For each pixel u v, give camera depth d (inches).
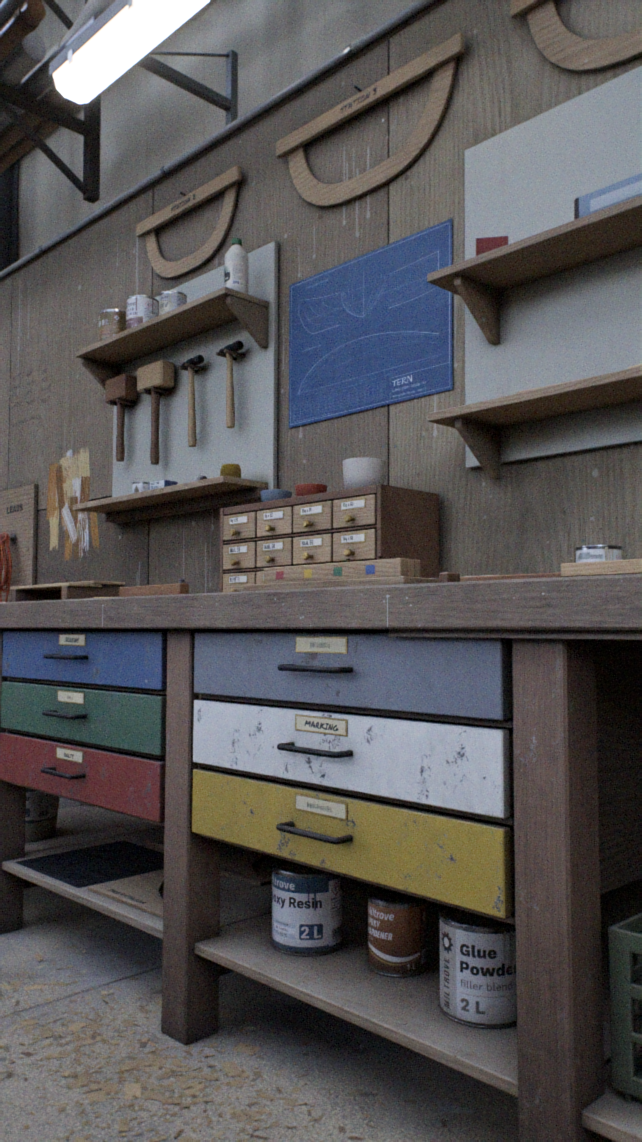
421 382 89.04
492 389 82.02
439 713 52.22
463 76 87.20
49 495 144.55
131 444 126.05
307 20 117.68
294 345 103.02
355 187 96.26
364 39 95.80
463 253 86.19
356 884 85.54
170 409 119.44
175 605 69.30
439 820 51.88
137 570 125.02
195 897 69.67
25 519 148.58
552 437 77.28
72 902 104.25
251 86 126.10
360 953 67.40
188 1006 68.83
